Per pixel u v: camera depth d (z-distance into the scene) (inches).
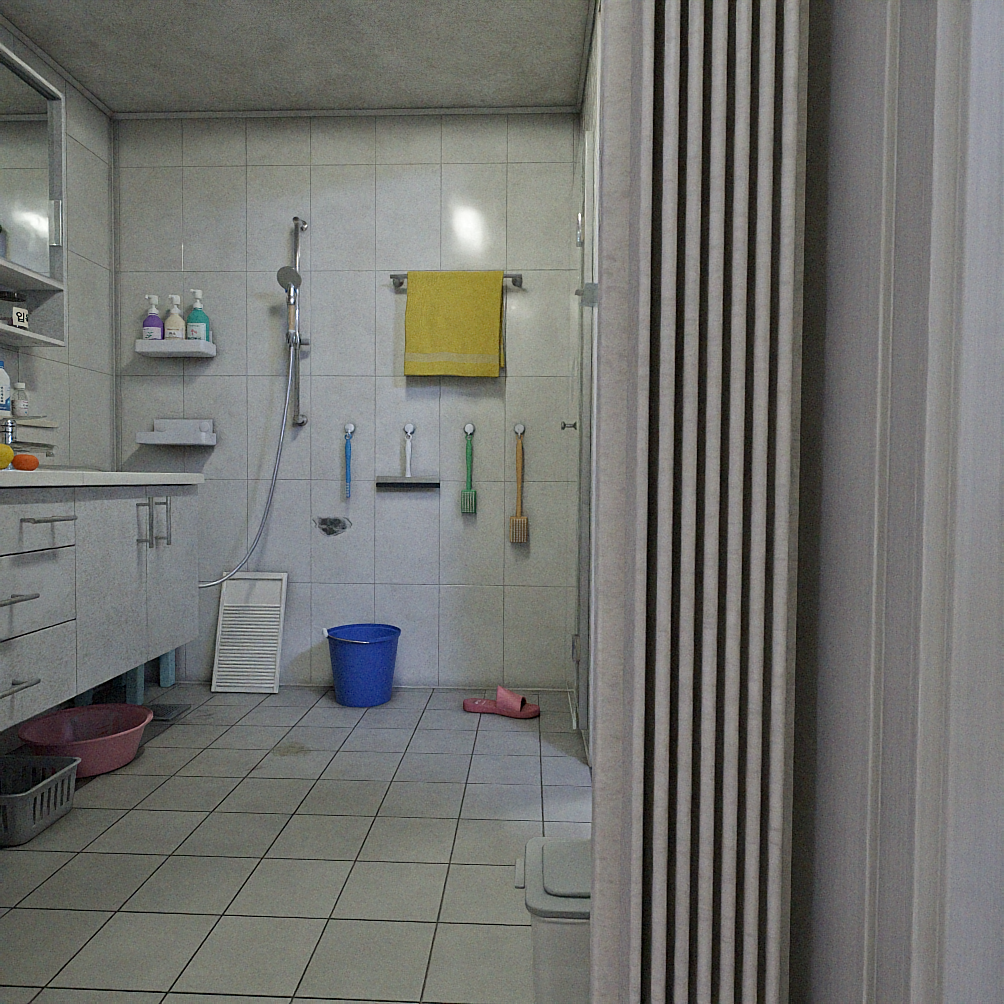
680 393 16.30
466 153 106.62
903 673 12.65
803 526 16.82
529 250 106.66
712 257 15.51
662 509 15.71
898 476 12.89
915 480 12.32
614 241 17.48
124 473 71.20
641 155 15.71
